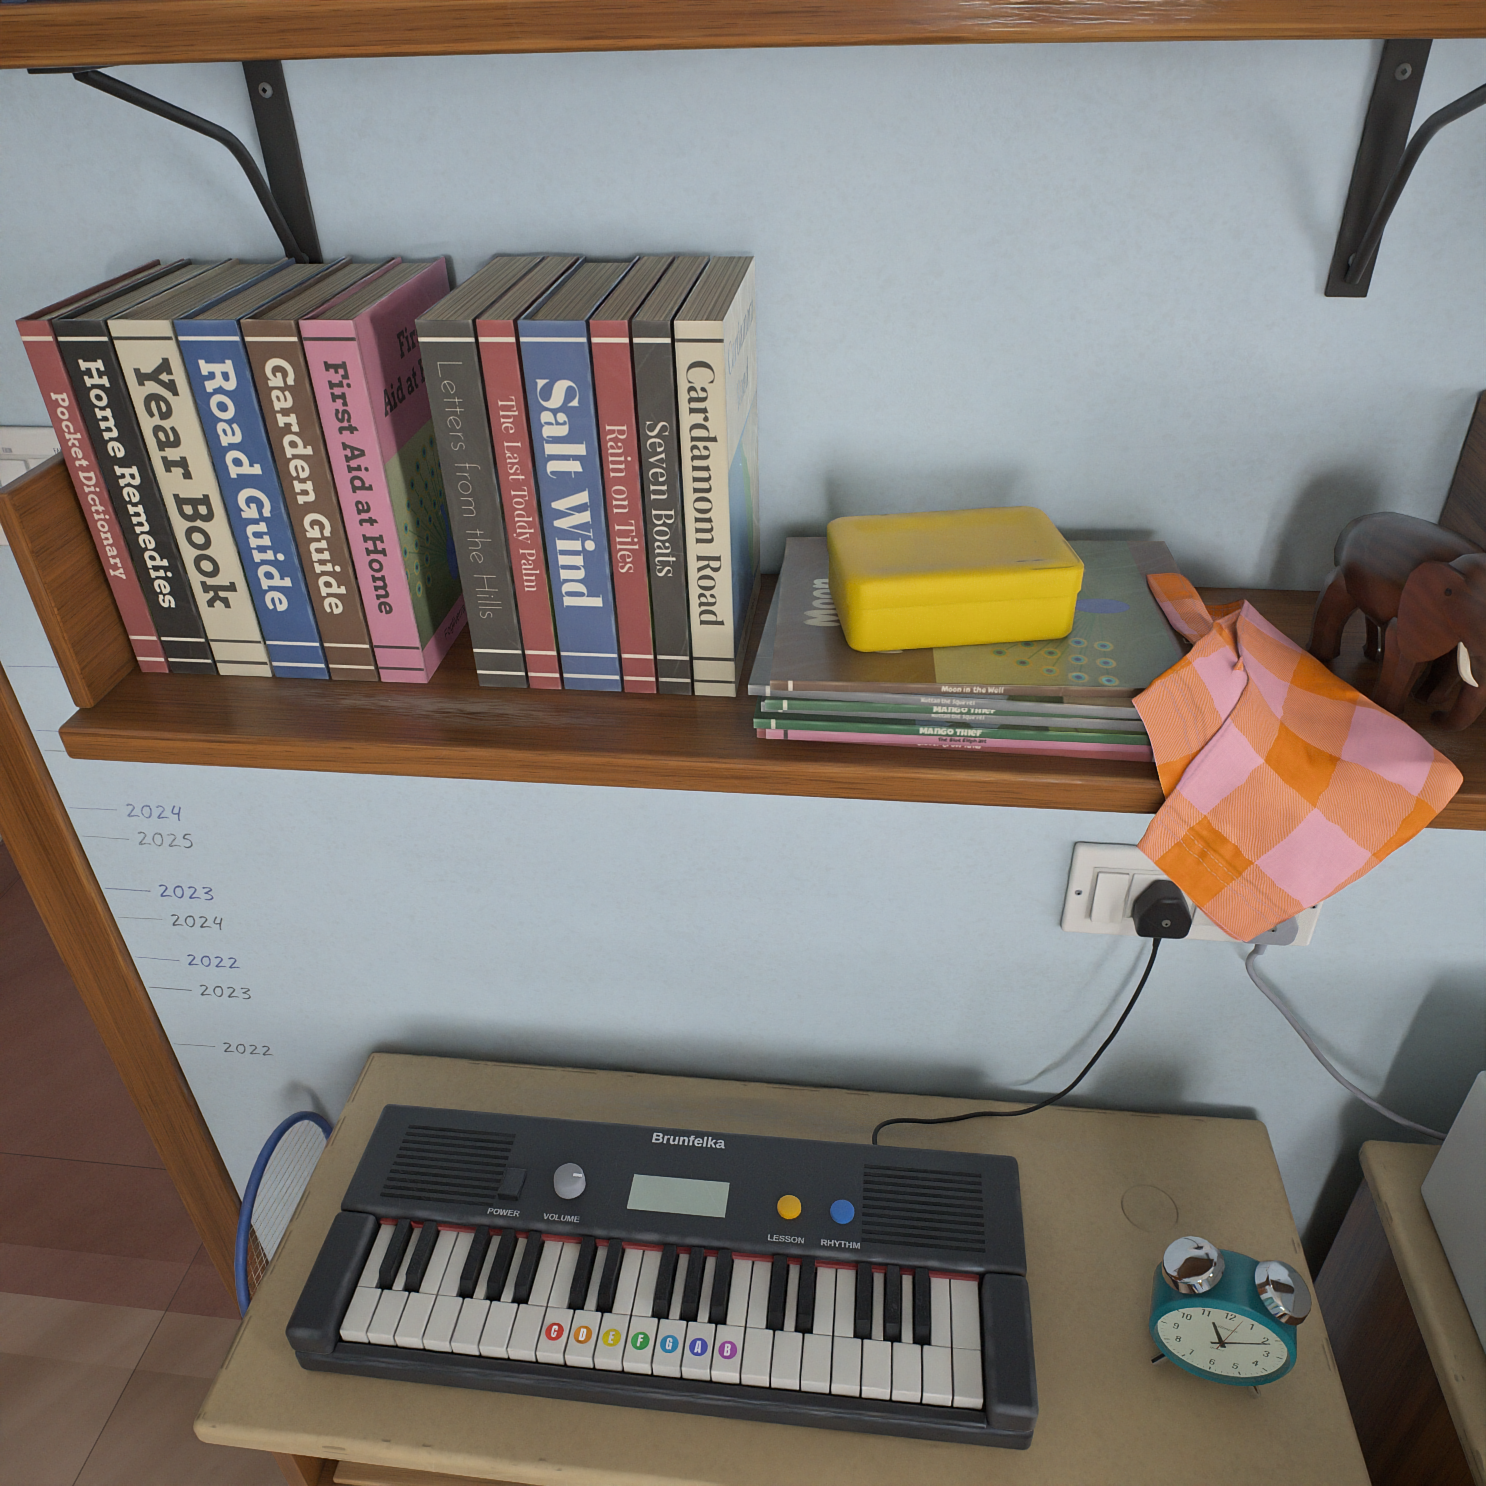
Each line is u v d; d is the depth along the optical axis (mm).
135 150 676
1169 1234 916
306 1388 834
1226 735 563
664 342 546
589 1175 908
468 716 643
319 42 435
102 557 650
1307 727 590
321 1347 815
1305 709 600
